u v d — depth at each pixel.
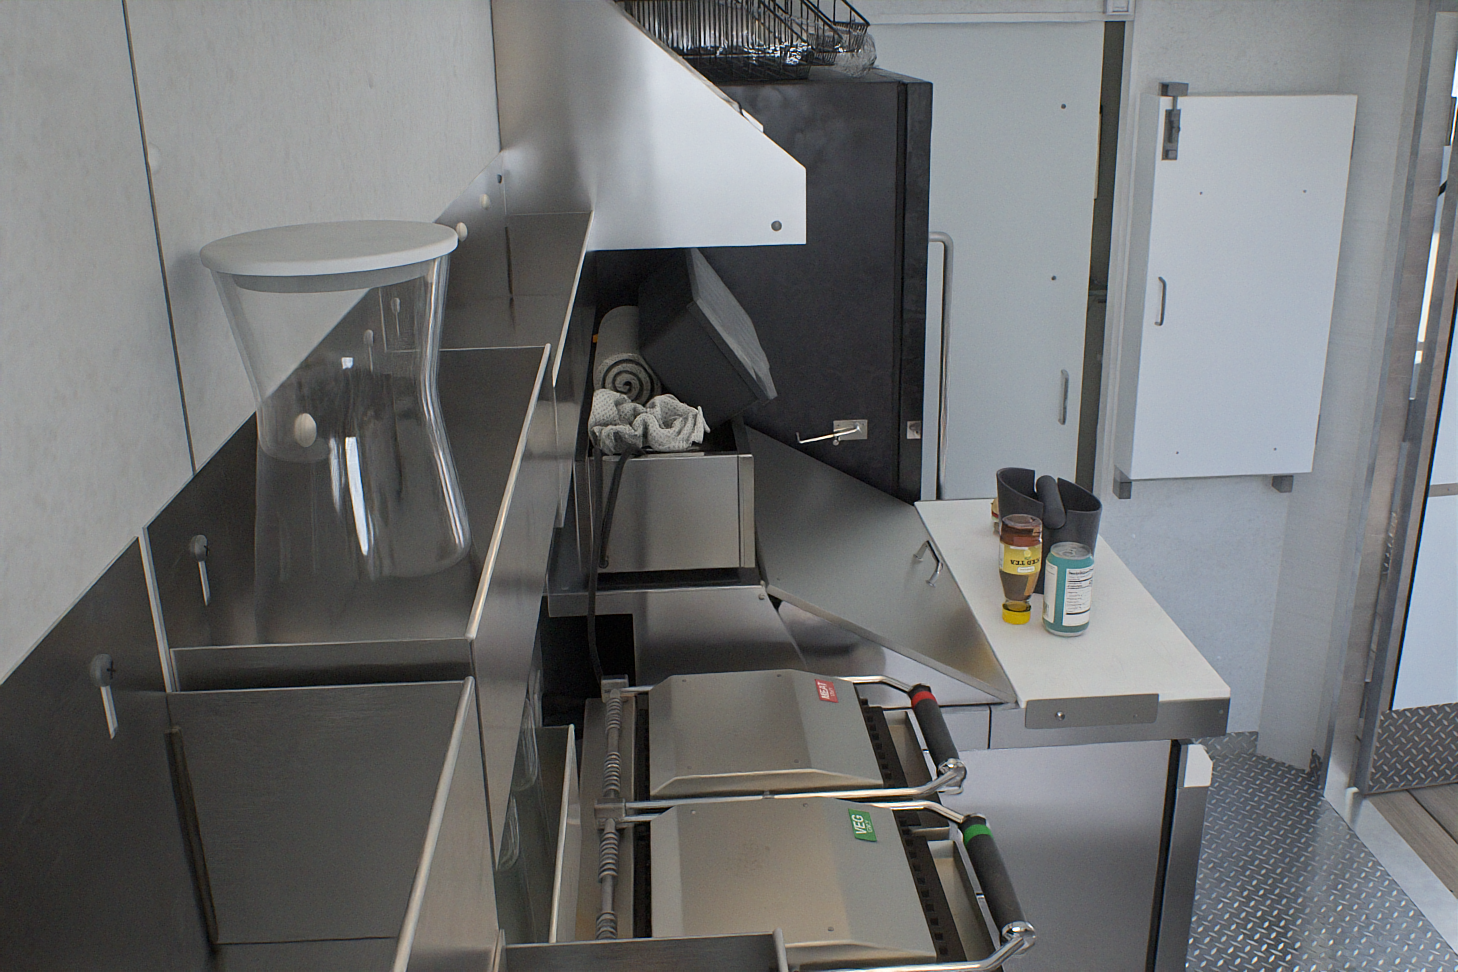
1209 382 2.997
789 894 1.188
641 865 1.323
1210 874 2.996
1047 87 2.936
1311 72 2.901
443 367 0.865
